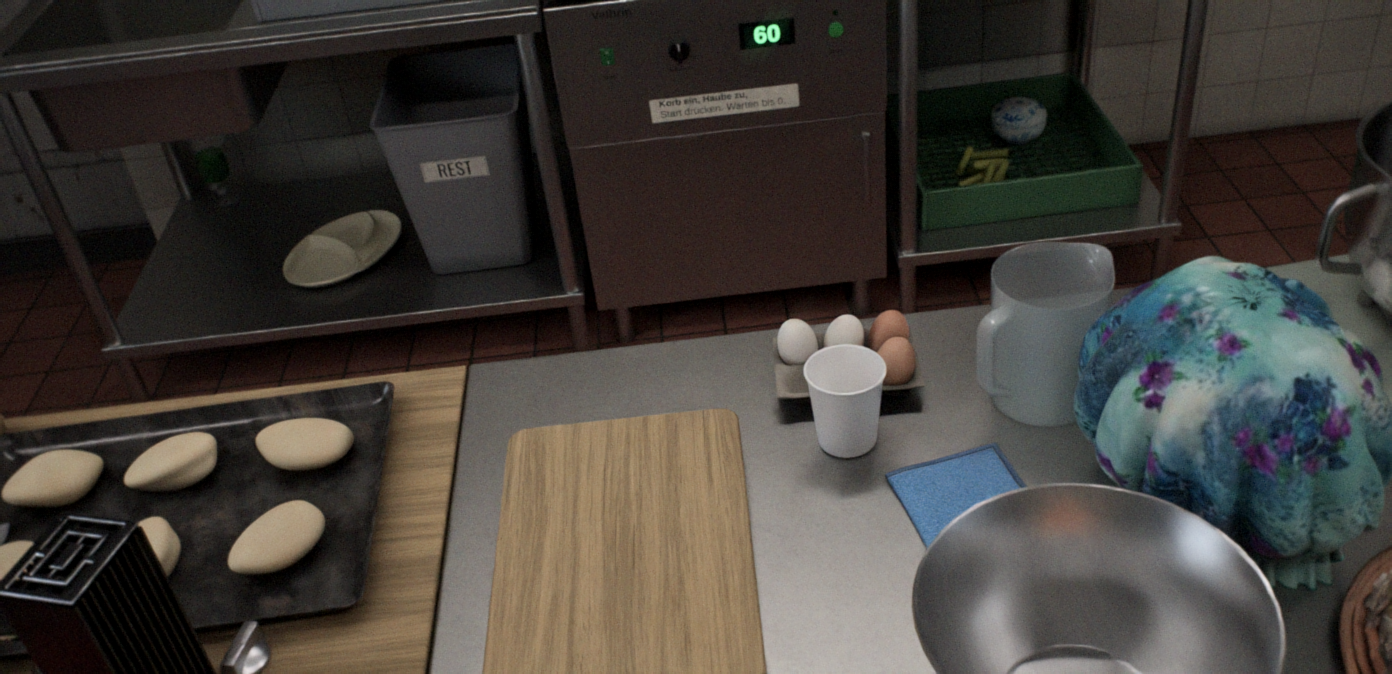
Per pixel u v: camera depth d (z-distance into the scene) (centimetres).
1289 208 318.6
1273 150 341.6
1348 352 102.9
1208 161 340.1
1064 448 126.0
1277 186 327.2
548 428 132.9
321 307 286.3
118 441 139.7
